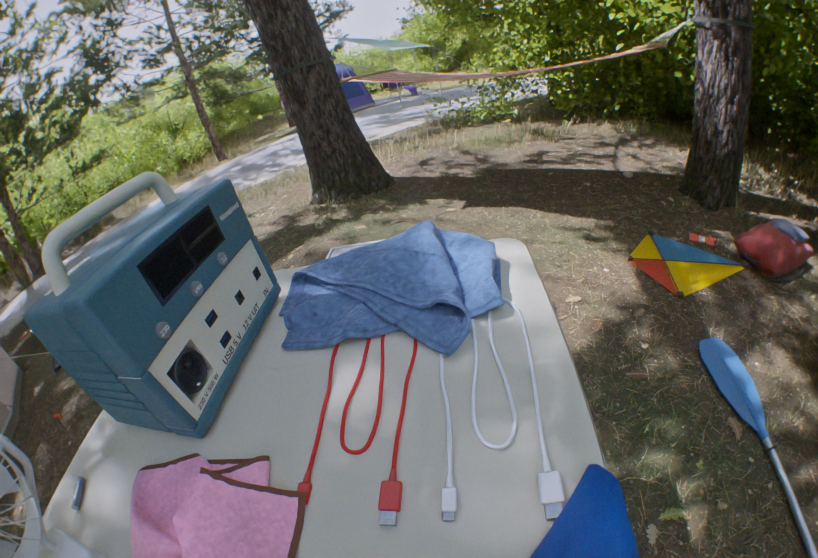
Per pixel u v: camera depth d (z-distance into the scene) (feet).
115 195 0.899
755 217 4.575
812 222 3.840
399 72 8.086
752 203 4.980
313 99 7.900
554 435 0.747
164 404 0.809
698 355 2.954
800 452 1.548
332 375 1.095
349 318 1.217
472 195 7.846
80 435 3.990
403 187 9.342
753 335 2.802
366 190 9.420
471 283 1.226
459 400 0.909
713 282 3.679
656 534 1.791
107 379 0.793
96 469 0.886
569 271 4.742
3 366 5.173
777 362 2.380
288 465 0.843
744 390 2.322
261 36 6.960
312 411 0.987
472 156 10.565
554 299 4.370
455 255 1.371
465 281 1.261
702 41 3.738
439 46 59.819
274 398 1.059
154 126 36.561
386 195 8.958
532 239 5.710
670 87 9.793
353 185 9.223
